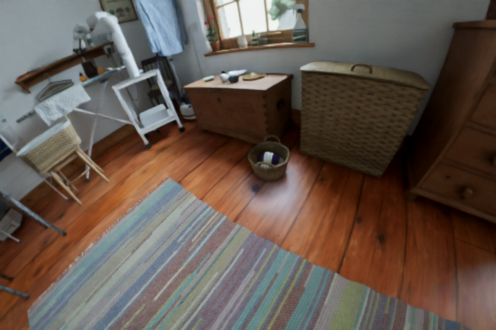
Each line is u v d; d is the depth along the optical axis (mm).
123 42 1018
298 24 909
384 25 633
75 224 923
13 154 923
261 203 898
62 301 508
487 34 226
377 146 773
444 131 490
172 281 621
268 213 843
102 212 991
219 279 616
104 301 538
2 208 488
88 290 571
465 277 368
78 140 995
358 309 441
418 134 761
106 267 673
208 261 683
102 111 1615
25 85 855
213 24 1345
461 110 386
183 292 582
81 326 435
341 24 766
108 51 1309
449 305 330
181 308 532
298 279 574
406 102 552
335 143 937
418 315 354
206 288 591
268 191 954
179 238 788
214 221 844
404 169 884
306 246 678
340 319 432
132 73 1236
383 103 625
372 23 664
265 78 1092
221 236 774
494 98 266
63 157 899
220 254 703
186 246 750
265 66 1275
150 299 559
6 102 772
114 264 688
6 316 358
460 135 406
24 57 783
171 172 1224
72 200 1141
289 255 659
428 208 653
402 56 671
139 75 1253
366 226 683
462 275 379
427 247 522
